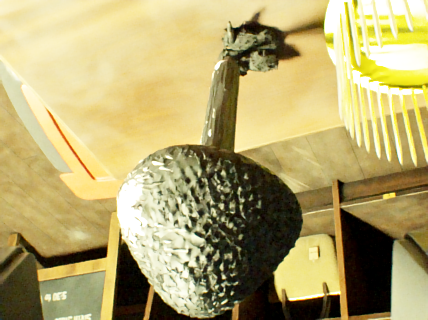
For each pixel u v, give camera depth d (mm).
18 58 277
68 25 259
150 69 275
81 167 1005
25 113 917
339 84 202
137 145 321
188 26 253
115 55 270
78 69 279
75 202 1985
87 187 1059
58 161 997
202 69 272
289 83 273
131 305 2201
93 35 262
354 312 1508
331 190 1760
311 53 258
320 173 1732
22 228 2160
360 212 1676
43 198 1985
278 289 1753
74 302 1891
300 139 1620
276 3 239
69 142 962
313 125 295
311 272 1719
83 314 1849
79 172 1018
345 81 194
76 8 251
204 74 274
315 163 1697
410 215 1664
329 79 269
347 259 1592
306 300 1960
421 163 1652
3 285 83
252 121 297
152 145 320
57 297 1936
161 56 268
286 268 1754
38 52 273
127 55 269
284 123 296
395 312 96
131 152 326
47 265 2380
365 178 1730
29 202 2013
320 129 297
